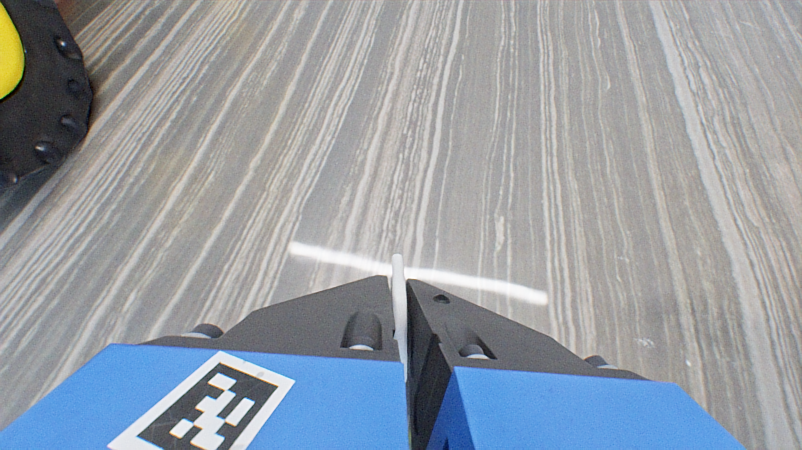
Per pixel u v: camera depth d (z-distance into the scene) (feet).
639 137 0.550
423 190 0.479
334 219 0.449
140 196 0.448
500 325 0.223
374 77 0.579
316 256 0.424
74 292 0.387
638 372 0.383
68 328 0.370
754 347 0.404
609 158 0.526
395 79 0.580
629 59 0.642
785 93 0.621
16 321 0.370
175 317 0.381
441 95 0.569
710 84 0.621
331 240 0.435
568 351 0.190
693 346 0.400
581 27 0.680
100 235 0.420
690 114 0.582
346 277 0.414
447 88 0.577
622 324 0.407
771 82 0.633
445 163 0.503
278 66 0.578
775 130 0.575
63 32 0.458
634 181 0.508
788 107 0.604
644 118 0.571
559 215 0.473
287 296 0.399
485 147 0.522
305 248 0.428
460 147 0.519
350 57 0.599
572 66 0.623
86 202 0.440
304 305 0.207
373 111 0.543
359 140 0.514
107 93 0.527
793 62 0.665
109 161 0.470
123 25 0.601
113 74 0.546
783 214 0.496
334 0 0.674
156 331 0.373
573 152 0.528
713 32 0.697
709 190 0.509
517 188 0.490
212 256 0.416
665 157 0.534
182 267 0.408
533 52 0.635
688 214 0.486
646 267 0.444
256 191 0.462
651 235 0.467
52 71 0.438
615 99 0.589
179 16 0.622
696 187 0.510
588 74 0.615
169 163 0.475
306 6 0.659
